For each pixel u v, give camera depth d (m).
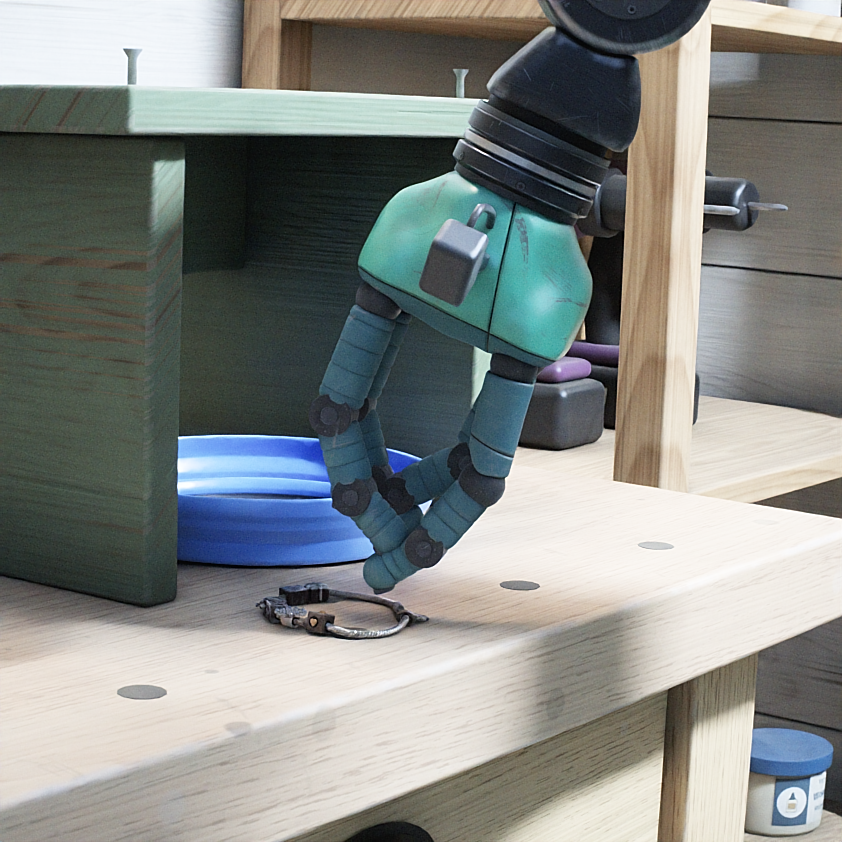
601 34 0.750
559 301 0.779
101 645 0.777
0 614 0.816
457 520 0.792
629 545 0.999
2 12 1.332
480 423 0.786
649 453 1.326
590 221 1.480
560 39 0.754
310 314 1.104
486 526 1.033
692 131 1.301
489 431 0.784
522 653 0.815
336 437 0.795
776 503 1.833
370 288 0.786
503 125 0.769
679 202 1.298
